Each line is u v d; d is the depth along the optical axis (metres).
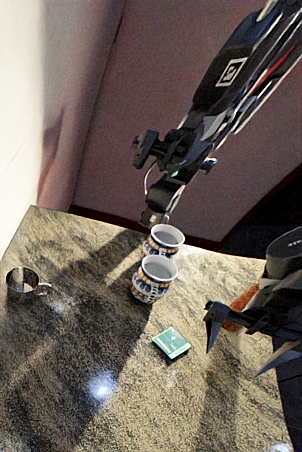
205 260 0.857
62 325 0.729
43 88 0.712
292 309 0.507
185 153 0.636
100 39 1.238
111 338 0.712
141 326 0.732
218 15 1.521
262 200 1.846
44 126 0.822
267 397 0.645
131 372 0.669
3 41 0.470
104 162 1.922
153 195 0.823
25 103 0.624
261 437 0.601
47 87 0.741
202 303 0.774
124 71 1.621
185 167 0.625
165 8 1.526
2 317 0.737
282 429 0.611
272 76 0.831
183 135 0.620
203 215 1.976
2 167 0.616
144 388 0.650
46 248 0.862
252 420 0.618
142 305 0.765
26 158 0.758
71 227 0.911
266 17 0.567
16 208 0.825
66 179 1.584
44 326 0.726
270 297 0.514
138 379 0.660
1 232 0.763
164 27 1.544
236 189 1.836
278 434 0.606
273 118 1.655
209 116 0.644
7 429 0.599
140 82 1.629
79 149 1.706
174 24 1.538
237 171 1.780
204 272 0.832
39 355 0.685
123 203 2.098
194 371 0.673
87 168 1.990
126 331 0.723
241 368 0.680
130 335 0.718
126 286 0.796
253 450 0.588
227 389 0.652
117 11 1.417
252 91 0.766
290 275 0.469
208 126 0.650
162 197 0.813
